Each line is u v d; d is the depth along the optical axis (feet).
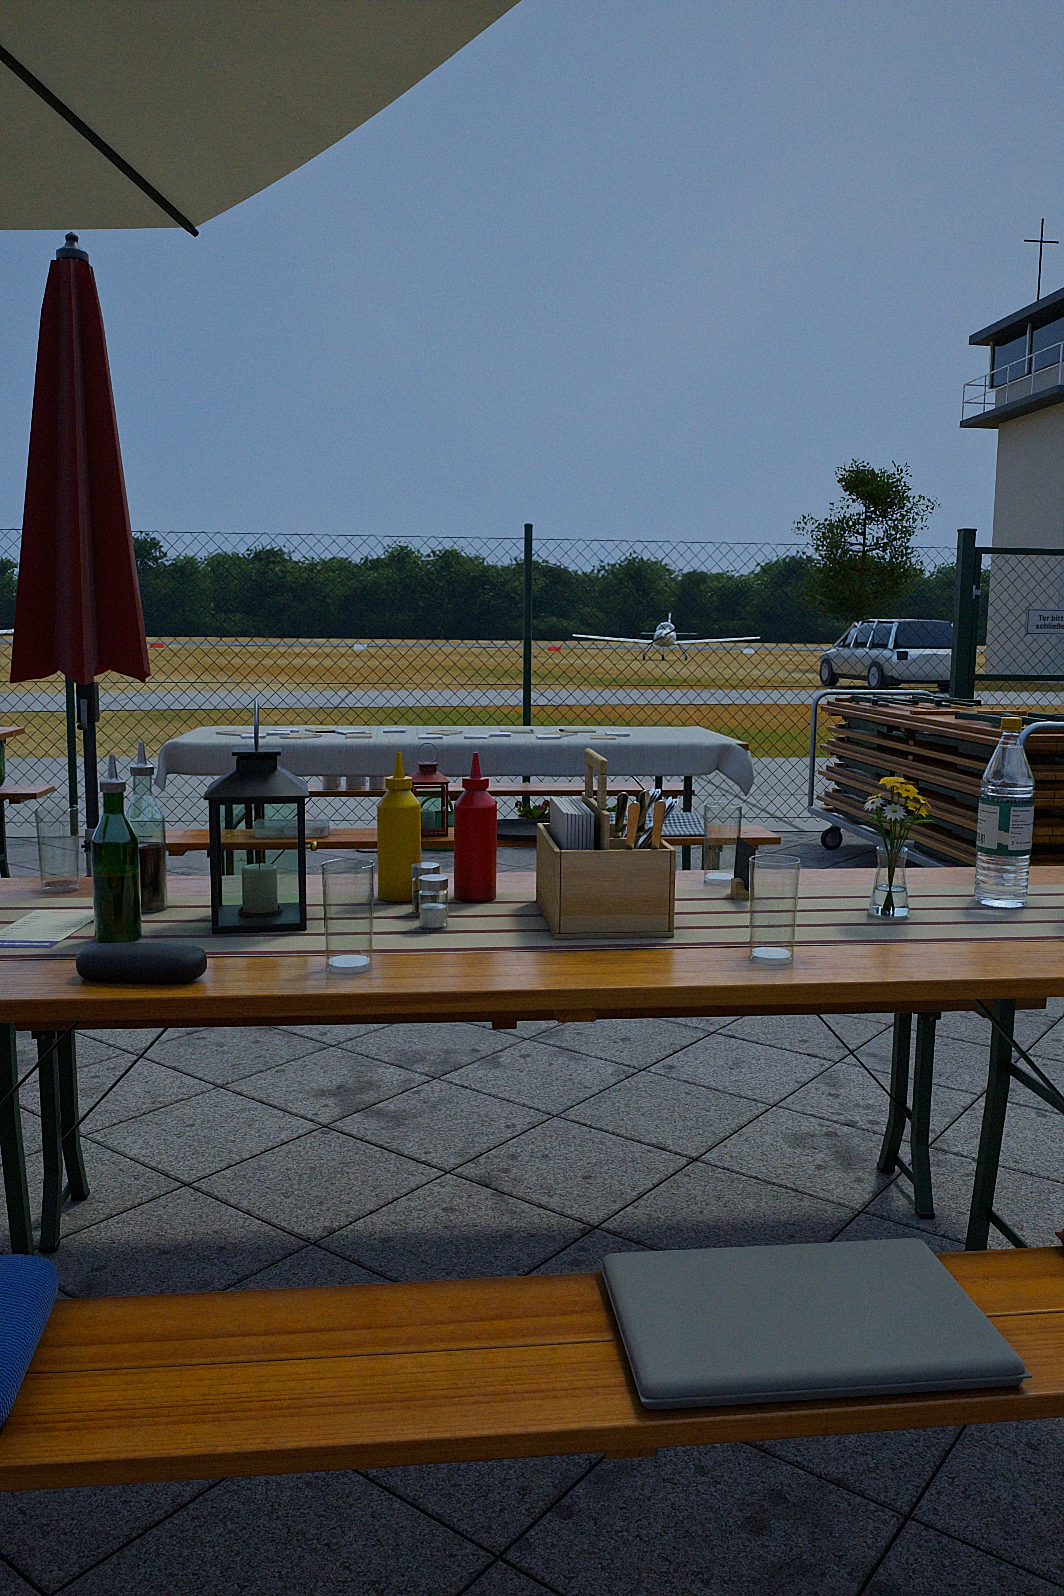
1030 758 16.236
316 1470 3.501
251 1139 9.241
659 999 4.793
